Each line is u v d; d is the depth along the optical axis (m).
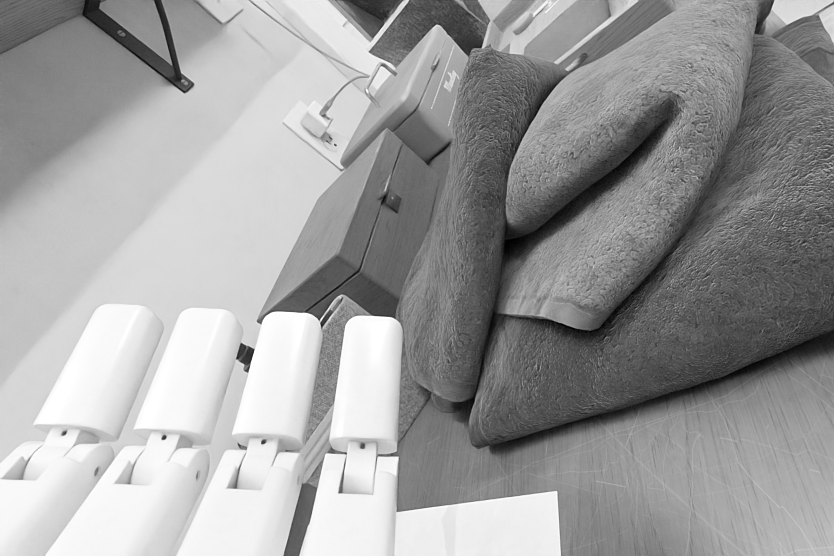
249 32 0.689
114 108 0.488
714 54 0.158
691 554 0.140
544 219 0.204
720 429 0.153
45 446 0.084
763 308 0.137
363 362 0.095
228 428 0.435
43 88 0.446
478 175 0.210
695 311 0.150
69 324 0.382
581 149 0.175
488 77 0.214
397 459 0.086
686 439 0.160
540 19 0.547
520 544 0.185
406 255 0.407
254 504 0.074
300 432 0.089
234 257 0.514
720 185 0.171
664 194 0.155
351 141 0.638
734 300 0.142
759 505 0.134
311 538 0.070
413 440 0.279
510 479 0.207
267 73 0.679
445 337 0.229
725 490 0.142
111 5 0.539
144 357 0.100
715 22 0.174
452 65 0.632
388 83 0.688
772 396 0.147
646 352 0.161
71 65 0.475
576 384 0.181
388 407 0.090
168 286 0.451
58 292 0.385
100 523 0.070
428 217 0.463
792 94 0.162
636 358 0.164
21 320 0.361
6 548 0.067
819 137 0.144
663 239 0.156
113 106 0.489
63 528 0.077
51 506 0.075
